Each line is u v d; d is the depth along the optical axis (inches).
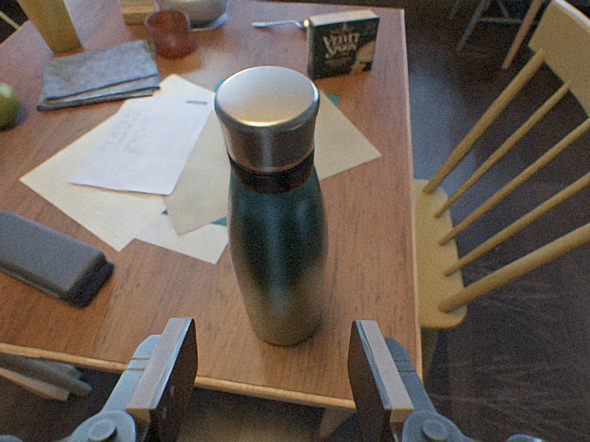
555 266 48.47
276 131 5.74
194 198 18.01
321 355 13.60
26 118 22.08
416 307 14.67
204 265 15.91
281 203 7.26
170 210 17.56
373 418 3.40
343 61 23.09
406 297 14.88
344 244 16.41
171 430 3.44
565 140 19.97
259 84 6.20
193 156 19.69
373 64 24.75
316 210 8.03
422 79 73.70
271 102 5.92
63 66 24.16
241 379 13.16
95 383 40.96
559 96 21.03
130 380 3.47
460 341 42.96
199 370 13.37
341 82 23.58
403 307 14.63
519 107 68.05
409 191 18.14
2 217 15.80
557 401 38.96
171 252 16.33
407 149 19.87
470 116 66.71
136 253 16.33
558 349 42.16
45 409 39.47
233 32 27.61
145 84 23.03
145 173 19.02
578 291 46.31
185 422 38.55
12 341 14.10
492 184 57.05
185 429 38.17
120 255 16.28
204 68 24.82
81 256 14.57
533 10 65.17
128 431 2.72
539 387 39.82
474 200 55.24
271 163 6.39
